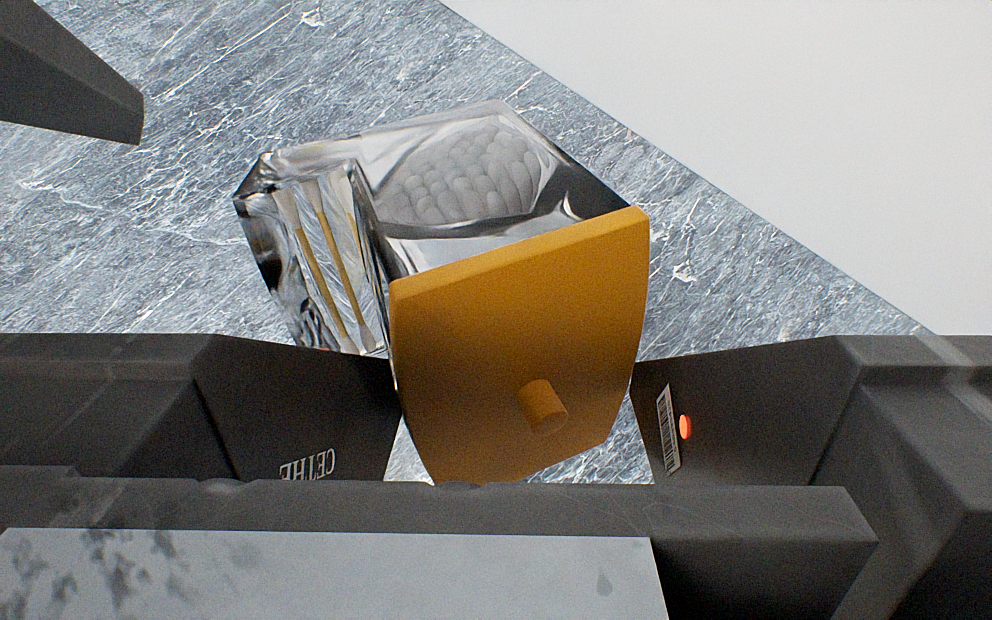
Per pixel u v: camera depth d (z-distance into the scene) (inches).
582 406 5.62
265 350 2.50
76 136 16.07
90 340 2.06
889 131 12.03
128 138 3.94
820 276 16.90
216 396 2.10
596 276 4.21
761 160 15.10
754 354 2.68
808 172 14.44
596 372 5.25
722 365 3.09
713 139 15.56
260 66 16.97
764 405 2.57
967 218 12.67
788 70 12.29
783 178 15.17
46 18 3.13
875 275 16.19
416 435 4.68
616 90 16.31
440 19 17.80
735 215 17.12
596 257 4.05
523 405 4.82
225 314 15.31
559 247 3.80
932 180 12.40
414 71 17.33
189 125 16.40
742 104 13.88
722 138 15.31
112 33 16.84
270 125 16.59
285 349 2.72
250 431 2.36
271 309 15.43
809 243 16.79
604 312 4.59
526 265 3.79
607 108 17.27
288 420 2.76
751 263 16.82
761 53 12.34
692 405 3.63
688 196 17.13
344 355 3.64
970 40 9.63
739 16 11.91
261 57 17.04
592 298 4.38
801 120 13.20
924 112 11.20
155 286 15.33
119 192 15.81
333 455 3.40
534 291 4.02
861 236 15.21
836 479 2.01
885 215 14.07
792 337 16.41
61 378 1.98
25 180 15.68
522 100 17.40
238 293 15.46
